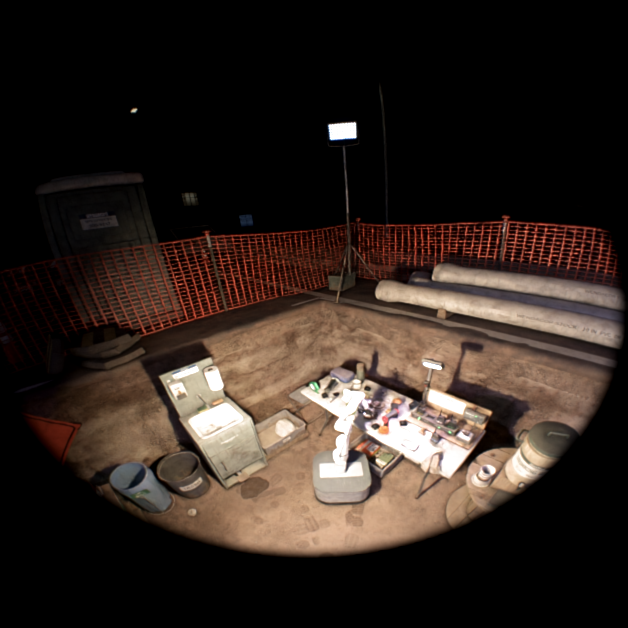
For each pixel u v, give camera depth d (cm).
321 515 194.3
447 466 167.4
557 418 195.7
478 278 288.0
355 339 355.6
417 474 226.0
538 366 206.4
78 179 234.5
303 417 315.4
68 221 245.4
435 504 192.6
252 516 195.4
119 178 257.4
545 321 213.0
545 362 198.6
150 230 297.4
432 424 203.7
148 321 329.4
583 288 217.2
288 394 307.7
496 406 237.5
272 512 199.1
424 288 300.4
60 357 199.6
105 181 250.8
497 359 229.2
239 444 213.1
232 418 227.6
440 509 186.7
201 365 216.2
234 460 215.0
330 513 195.6
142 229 294.0
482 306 251.8
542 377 205.3
